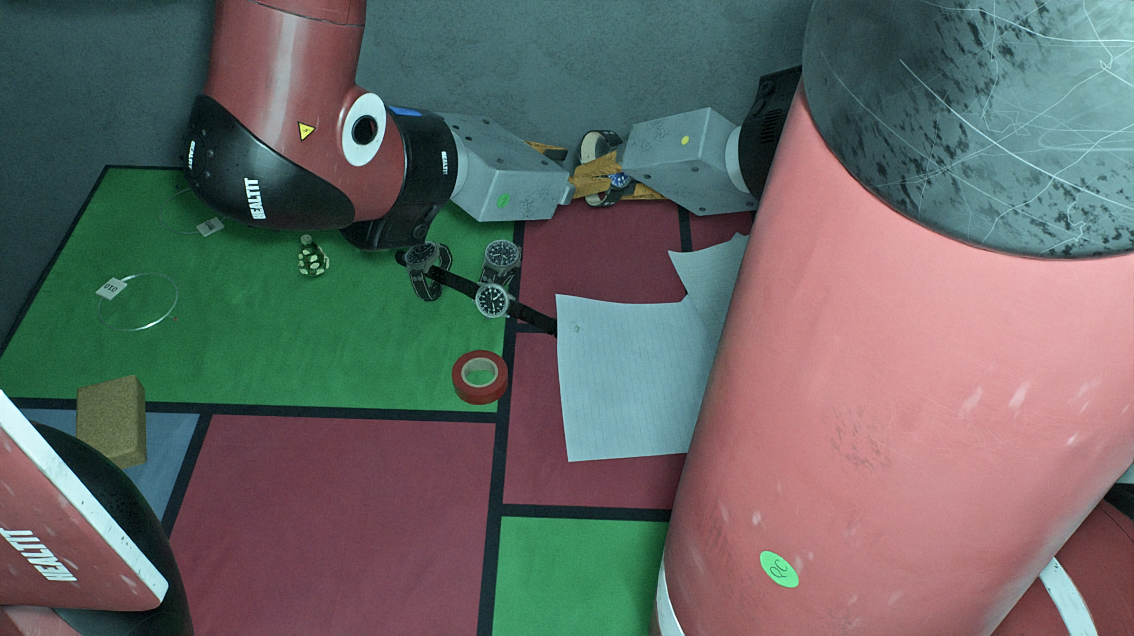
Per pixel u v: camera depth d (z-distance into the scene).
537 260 1.070
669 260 1.072
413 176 0.582
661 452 0.887
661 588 0.314
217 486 0.860
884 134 0.143
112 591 0.331
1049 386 0.143
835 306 0.168
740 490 0.221
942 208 0.136
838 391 0.175
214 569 0.804
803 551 0.209
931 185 0.137
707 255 1.078
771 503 0.210
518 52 1.287
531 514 0.844
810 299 0.175
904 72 0.136
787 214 0.181
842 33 0.151
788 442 0.195
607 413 0.922
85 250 1.071
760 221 0.199
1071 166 0.119
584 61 1.292
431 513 0.844
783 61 1.270
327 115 0.507
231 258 1.065
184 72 1.356
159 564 0.460
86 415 0.878
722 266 1.065
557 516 0.843
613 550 0.821
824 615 0.220
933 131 0.134
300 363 0.961
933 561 0.187
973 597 0.199
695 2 1.207
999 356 0.144
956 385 0.153
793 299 0.181
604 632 0.770
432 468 0.876
